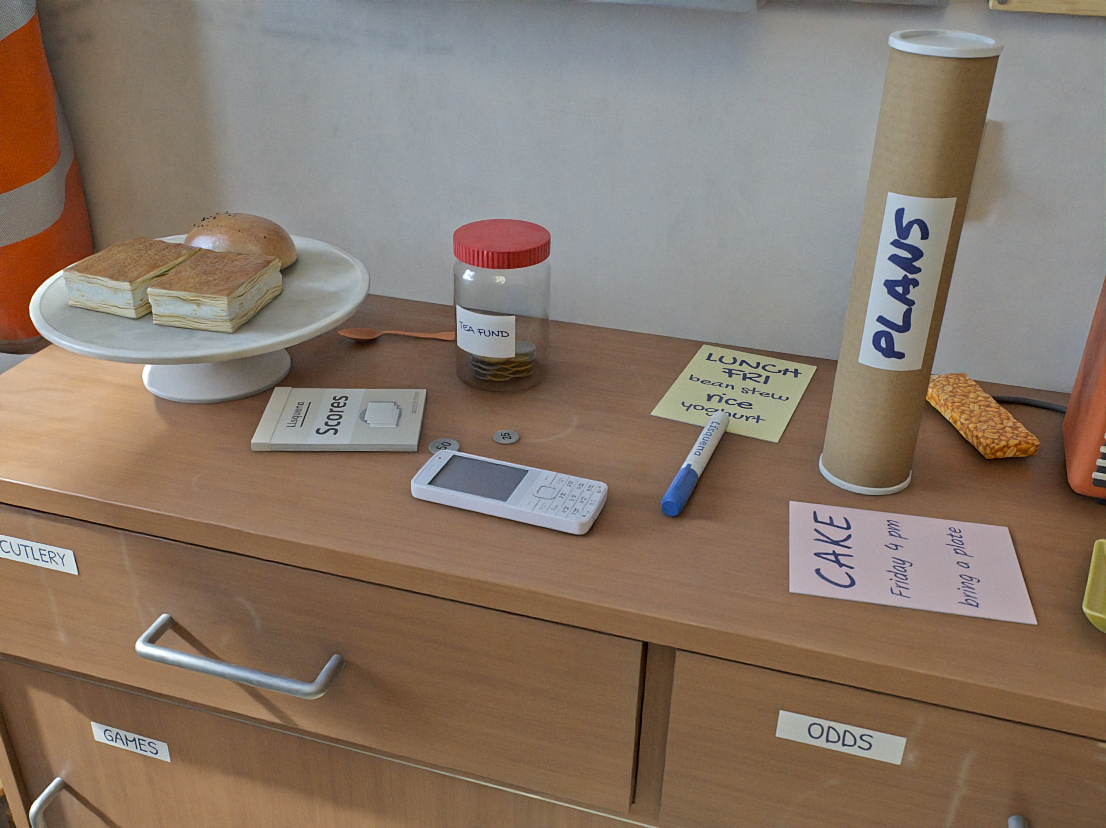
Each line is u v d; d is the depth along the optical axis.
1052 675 0.613
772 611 0.659
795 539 0.723
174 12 1.024
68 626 0.832
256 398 0.887
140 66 1.062
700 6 0.805
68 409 0.865
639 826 0.776
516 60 0.947
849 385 0.751
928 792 0.656
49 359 0.943
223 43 1.023
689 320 1.013
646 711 0.712
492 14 0.934
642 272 1.004
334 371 0.932
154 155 1.105
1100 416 0.729
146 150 1.105
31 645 0.858
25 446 0.813
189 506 0.747
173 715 0.879
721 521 0.743
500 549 0.709
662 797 0.726
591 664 0.689
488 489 0.754
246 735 0.862
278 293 0.879
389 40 0.973
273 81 1.026
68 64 1.085
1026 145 0.856
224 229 0.902
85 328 0.818
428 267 1.070
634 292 1.016
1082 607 0.667
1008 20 0.819
